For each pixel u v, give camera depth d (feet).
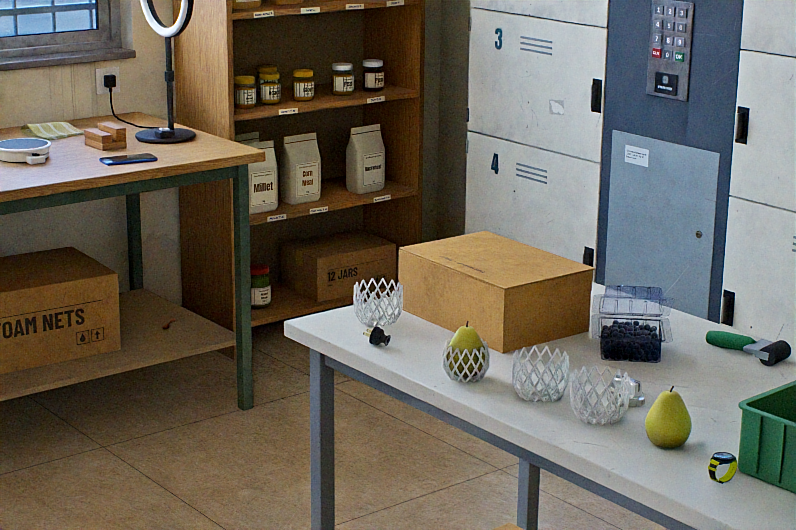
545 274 8.889
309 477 13.434
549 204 15.274
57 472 13.478
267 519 12.625
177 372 15.920
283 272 17.492
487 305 8.778
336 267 17.029
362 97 16.630
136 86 16.041
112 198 16.175
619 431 7.652
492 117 15.732
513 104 15.442
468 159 16.155
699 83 13.469
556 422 7.757
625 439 7.554
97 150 14.183
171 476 13.423
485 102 15.779
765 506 6.834
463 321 8.991
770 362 8.567
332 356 8.907
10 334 13.756
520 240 15.717
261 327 17.345
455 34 18.297
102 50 15.829
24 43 15.427
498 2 15.356
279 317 16.557
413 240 17.607
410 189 17.369
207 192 16.117
